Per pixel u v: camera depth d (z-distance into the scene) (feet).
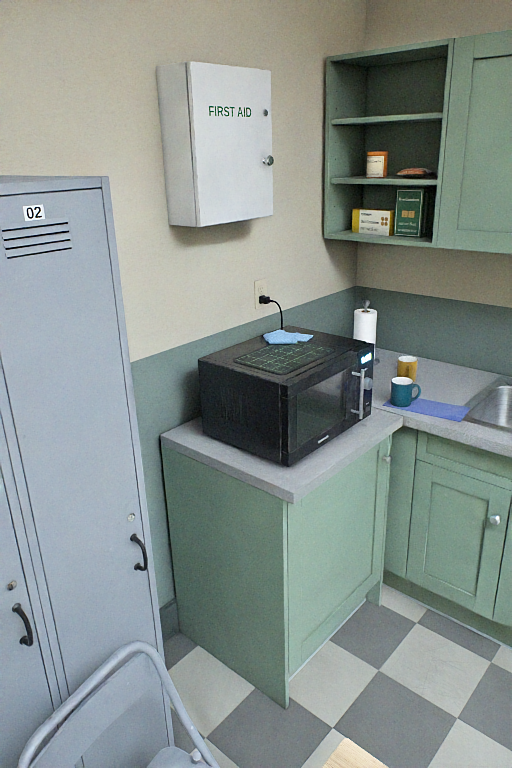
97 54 5.207
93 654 4.707
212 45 6.144
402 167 8.179
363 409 6.790
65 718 4.636
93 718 4.211
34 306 3.646
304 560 6.299
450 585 7.482
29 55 4.768
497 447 6.340
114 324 4.133
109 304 4.064
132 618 4.956
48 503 4.054
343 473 6.469
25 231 3.493
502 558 6.904
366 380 6.601
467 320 8.319
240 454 6.251
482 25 7.086
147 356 6.433
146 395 6.551
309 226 8.109
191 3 5.830
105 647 4.791
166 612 7.586
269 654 6.591
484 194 6.702
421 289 8.649
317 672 7.173
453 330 8.505
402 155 8.127
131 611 4.928
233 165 6.079
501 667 7.162
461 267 8.148
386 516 7.637
